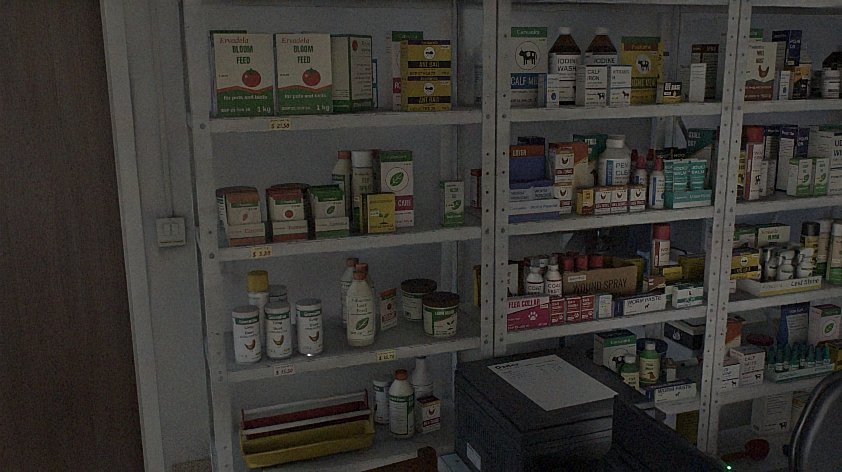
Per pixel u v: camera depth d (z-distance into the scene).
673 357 2.989
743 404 3.024
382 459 2.096
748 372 2.522
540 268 2.296
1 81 2.986
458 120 1.974
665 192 2.291
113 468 3.434
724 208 2.325
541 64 2.164
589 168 2.343
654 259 2.481
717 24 3.410
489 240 2.070
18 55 2.988
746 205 2.349
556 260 2.360
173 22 3.053
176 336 3.305
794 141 2.484
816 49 2.926
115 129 3.059
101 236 3.223
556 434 1.751
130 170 3.096
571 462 1.780
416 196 3.551
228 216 1.892
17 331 3.186
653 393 2.404
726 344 2.567
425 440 2.190
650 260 2.503
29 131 3.054
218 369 1.887
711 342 2.406
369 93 2.011
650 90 2.258
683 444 1.363
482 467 1.948
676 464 1.385
